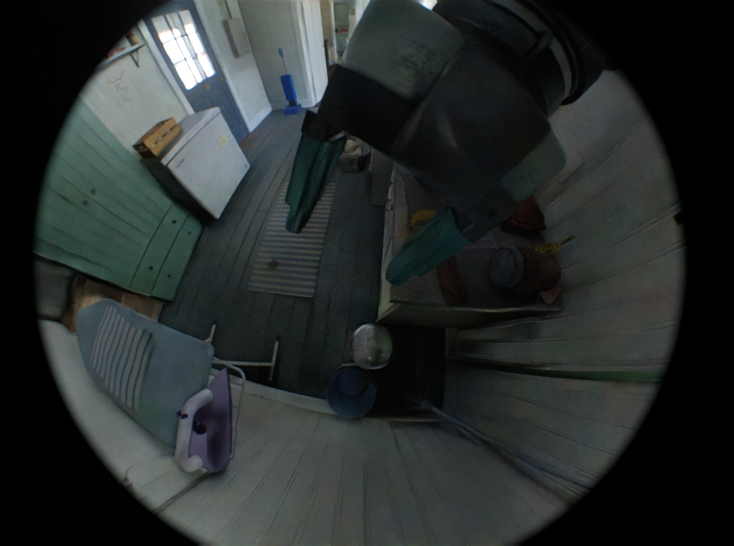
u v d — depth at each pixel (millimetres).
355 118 55
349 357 1177
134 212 862
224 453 283
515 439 430
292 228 116
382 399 1058
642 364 146
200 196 1356
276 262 1466
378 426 796
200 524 122
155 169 961
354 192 1795
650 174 147
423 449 582
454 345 1083
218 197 1583
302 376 1119
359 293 1367
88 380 303
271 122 2580
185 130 1075
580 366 309
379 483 384
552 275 340
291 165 2010
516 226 494
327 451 538
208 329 1227
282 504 256
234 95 1866
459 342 1049
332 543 168
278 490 301
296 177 87
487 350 766
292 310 1312
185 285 1379
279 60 2002
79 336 358
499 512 202
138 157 987
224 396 352
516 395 512
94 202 562
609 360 231
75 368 294
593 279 323
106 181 611
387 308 749
